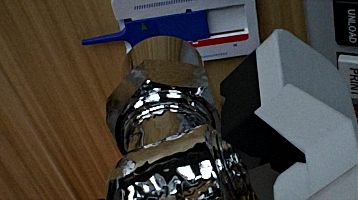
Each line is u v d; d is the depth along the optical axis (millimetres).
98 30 289
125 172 125
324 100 100
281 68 96
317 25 255
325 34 257
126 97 143
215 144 124
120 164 128
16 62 301
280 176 80
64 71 306
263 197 123
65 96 319
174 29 283
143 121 137
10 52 297
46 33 289
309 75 102
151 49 157
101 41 286
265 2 280
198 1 272
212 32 289
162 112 137
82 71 307
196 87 141
